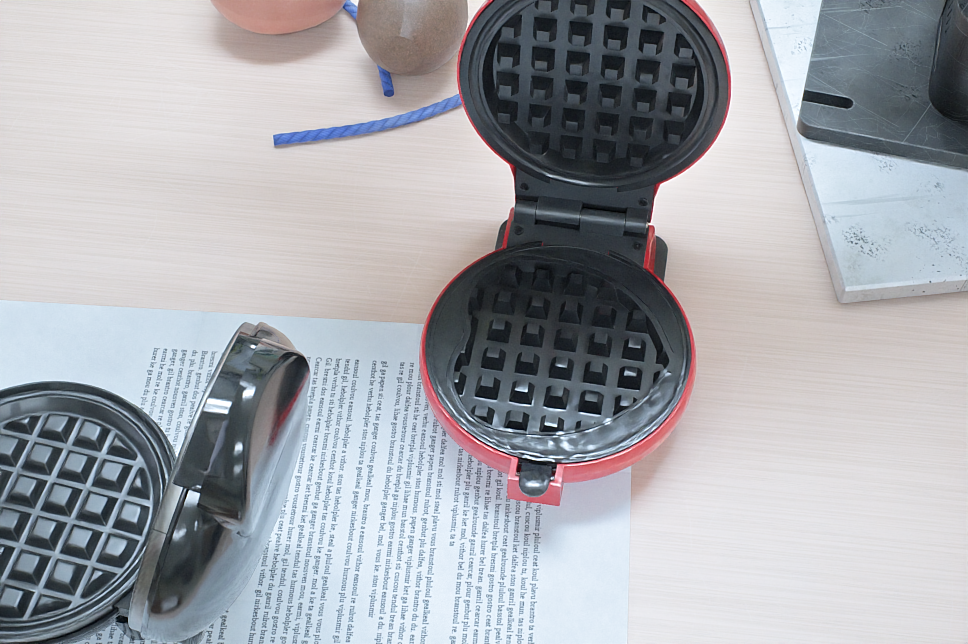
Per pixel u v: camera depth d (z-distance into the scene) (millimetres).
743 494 690
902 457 700
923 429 708
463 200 787
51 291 756
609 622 656
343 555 674
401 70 805
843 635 652
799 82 813
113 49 848
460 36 809
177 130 815
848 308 747
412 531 681
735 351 733
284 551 676
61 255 769
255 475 511
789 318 744
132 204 787
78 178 797
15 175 798
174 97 828
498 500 689
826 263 762
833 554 673
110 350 736
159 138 812
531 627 655
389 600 662
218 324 744
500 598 662
